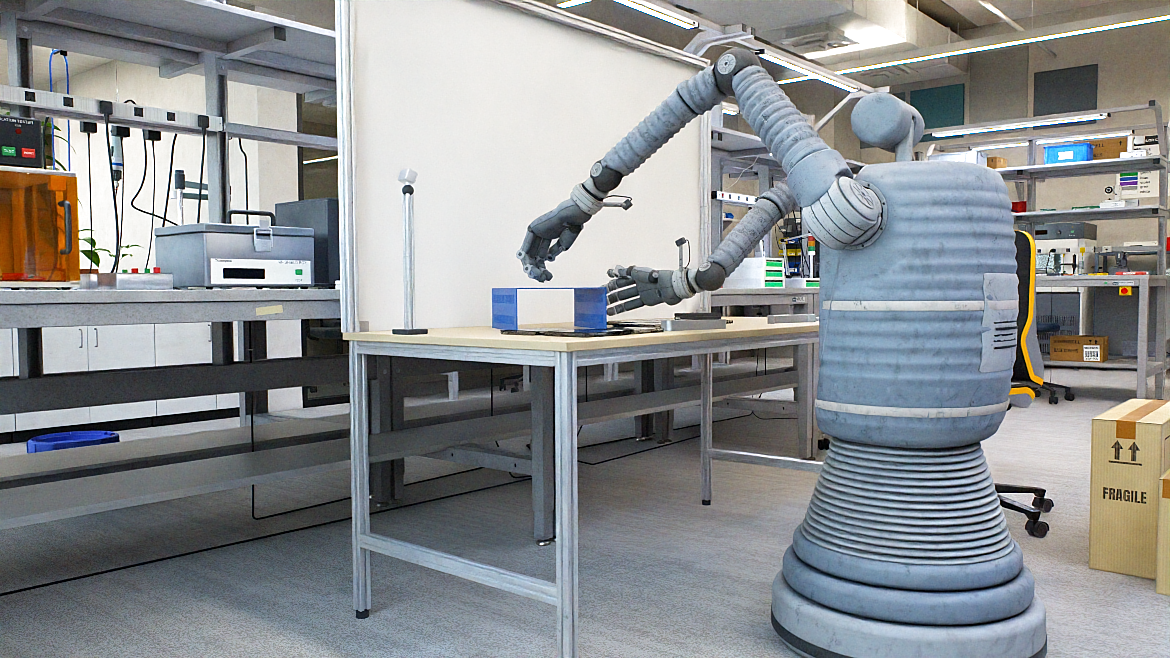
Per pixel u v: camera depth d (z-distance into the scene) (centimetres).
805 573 204.3
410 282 213.8
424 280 245.5
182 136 677.0
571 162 288.8
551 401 292.6
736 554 282.4
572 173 289.3
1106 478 262.0
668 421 489.4
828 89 1043.8
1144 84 907.5
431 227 246.8
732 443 486.5
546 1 821.4
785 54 496.8
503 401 439.4
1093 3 927.4
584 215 233.1
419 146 243.0
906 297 187.9
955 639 184.5
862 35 859.3
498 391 745.2
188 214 675.8
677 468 419.1
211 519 329.6
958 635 184.7
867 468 200.8
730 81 207.4
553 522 297.6
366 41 229.4
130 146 732.9
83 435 361.4
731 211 1072.6
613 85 303.5
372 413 346.8
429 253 246.5
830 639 194.4
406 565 272.9
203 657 204.9
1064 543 292.5
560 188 285.3
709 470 347.2
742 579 258.0
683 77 333.8
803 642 200.2
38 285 189.0
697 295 344.6
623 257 310.1
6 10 246.2
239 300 209.4
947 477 194.9
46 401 257.3
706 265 251.2
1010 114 986.1
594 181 229.6
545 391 290.3
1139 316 598.8
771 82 203.0
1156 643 209.9
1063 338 662.3
